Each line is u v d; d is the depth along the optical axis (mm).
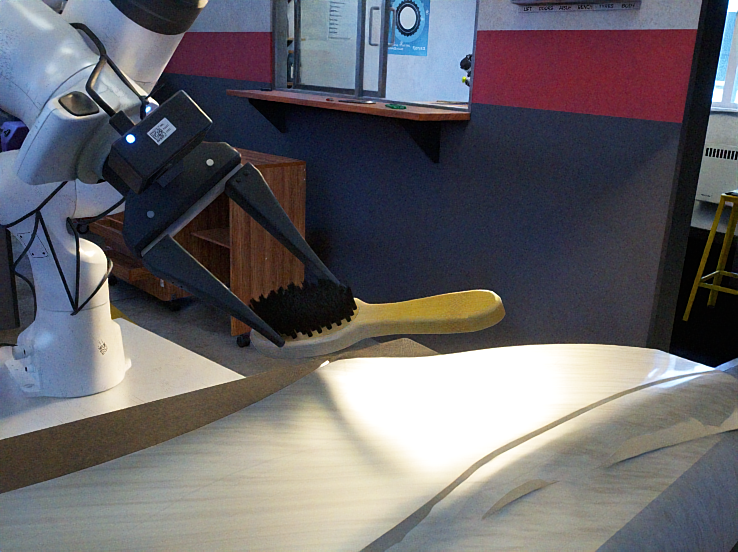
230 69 3885
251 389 867
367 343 3167
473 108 2540
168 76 4529
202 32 4080
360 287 3231
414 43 6409
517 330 2527
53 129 499
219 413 805
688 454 532
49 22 562
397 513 395
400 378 573
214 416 798
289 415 480
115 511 376
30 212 1056
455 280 2739
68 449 719
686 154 1970
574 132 2224
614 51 2078
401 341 1037
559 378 606
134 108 559
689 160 1988
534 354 672
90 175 581
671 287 2105
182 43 4303
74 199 1094
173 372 1267
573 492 454
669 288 2100
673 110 1964
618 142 2110
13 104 563
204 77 4141
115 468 406
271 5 3491
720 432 579
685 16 1901
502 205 2498
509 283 2525
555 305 2379
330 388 527
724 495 526
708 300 3850
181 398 836
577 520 432
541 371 620
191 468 414
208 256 3535
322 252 3434
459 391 559
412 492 414
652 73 1996
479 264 2627
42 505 374
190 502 390
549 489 448
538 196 2370
